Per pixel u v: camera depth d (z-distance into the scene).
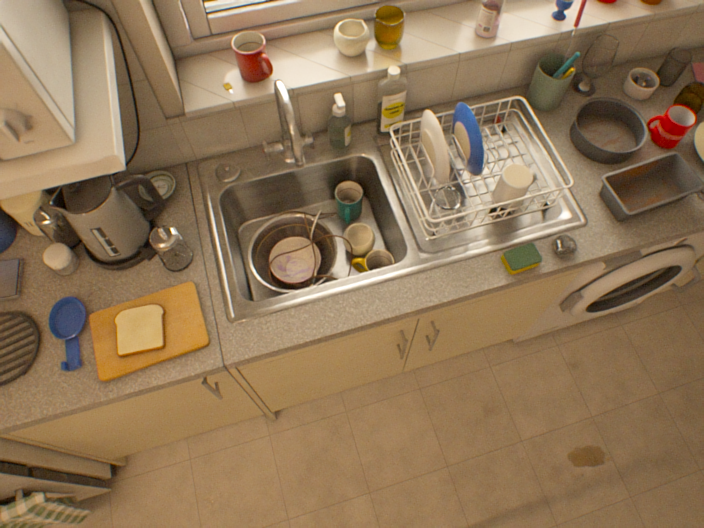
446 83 1.443
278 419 1.981
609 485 1.883
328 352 1.427
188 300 1.205
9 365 1.146
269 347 1.172
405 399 2.021
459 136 1.304
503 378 2.062
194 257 1.274
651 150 1.442
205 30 1.287
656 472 1.903
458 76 1.432
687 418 1.994
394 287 1.243
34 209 1.214
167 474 1.887
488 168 1.380
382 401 2.016
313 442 1.944
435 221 1.197
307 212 1.537
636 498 1.863
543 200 1.279
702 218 1.341
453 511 1.841
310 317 1.206
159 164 1.382
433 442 1.948
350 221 1.494
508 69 1.468
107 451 1.652
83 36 0.928
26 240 1.292
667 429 1.975
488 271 1.265
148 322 1.166
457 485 1.880
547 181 1.361
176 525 1.810
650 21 1.465
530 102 1.504
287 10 1.308
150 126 1.259
